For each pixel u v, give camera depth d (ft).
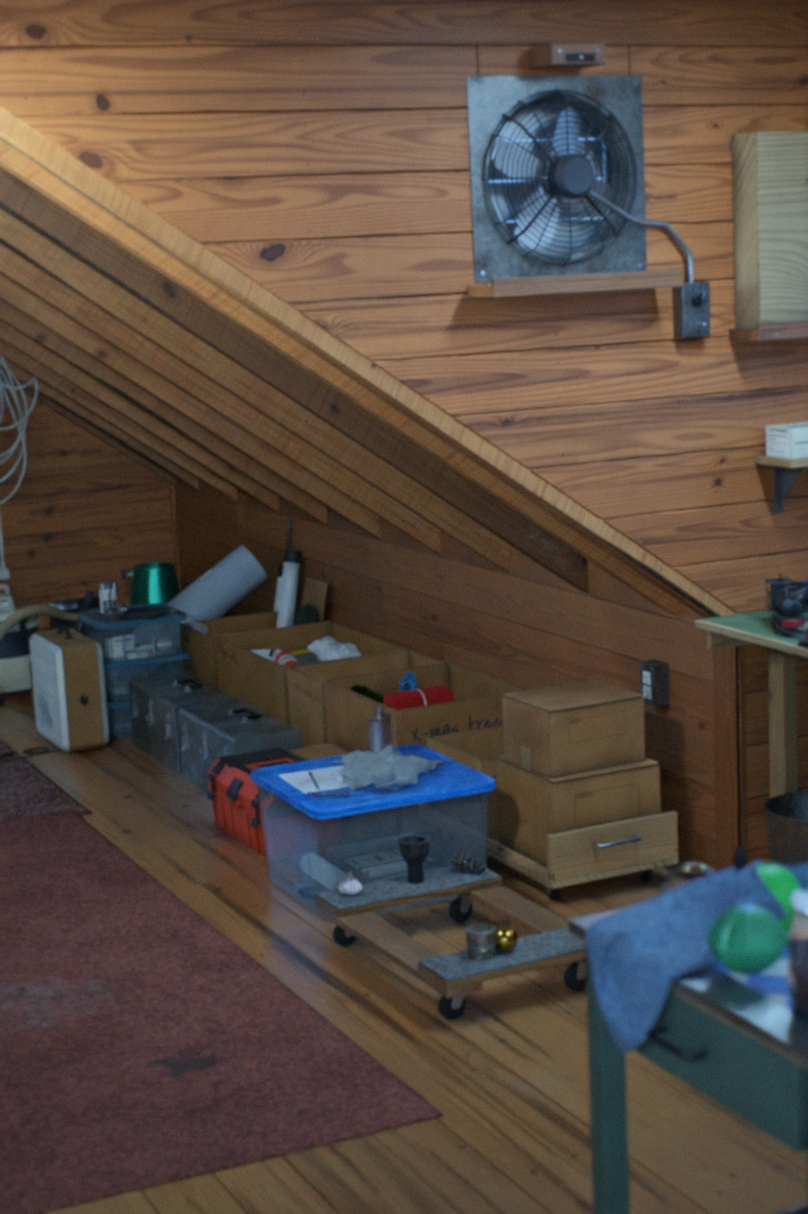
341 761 17.776
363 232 14.501
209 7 13.774
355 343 14.595
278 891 17.524
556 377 15.349
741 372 16.069
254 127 14.036
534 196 15.204
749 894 8.287
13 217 17.343
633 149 15.348
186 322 16.551
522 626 19.833
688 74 15.476
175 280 14.934
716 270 15.836
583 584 18.542
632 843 16.888
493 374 15.114
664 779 17.735
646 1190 11.675
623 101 15.252
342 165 14.359
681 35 15.402
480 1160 12.167
